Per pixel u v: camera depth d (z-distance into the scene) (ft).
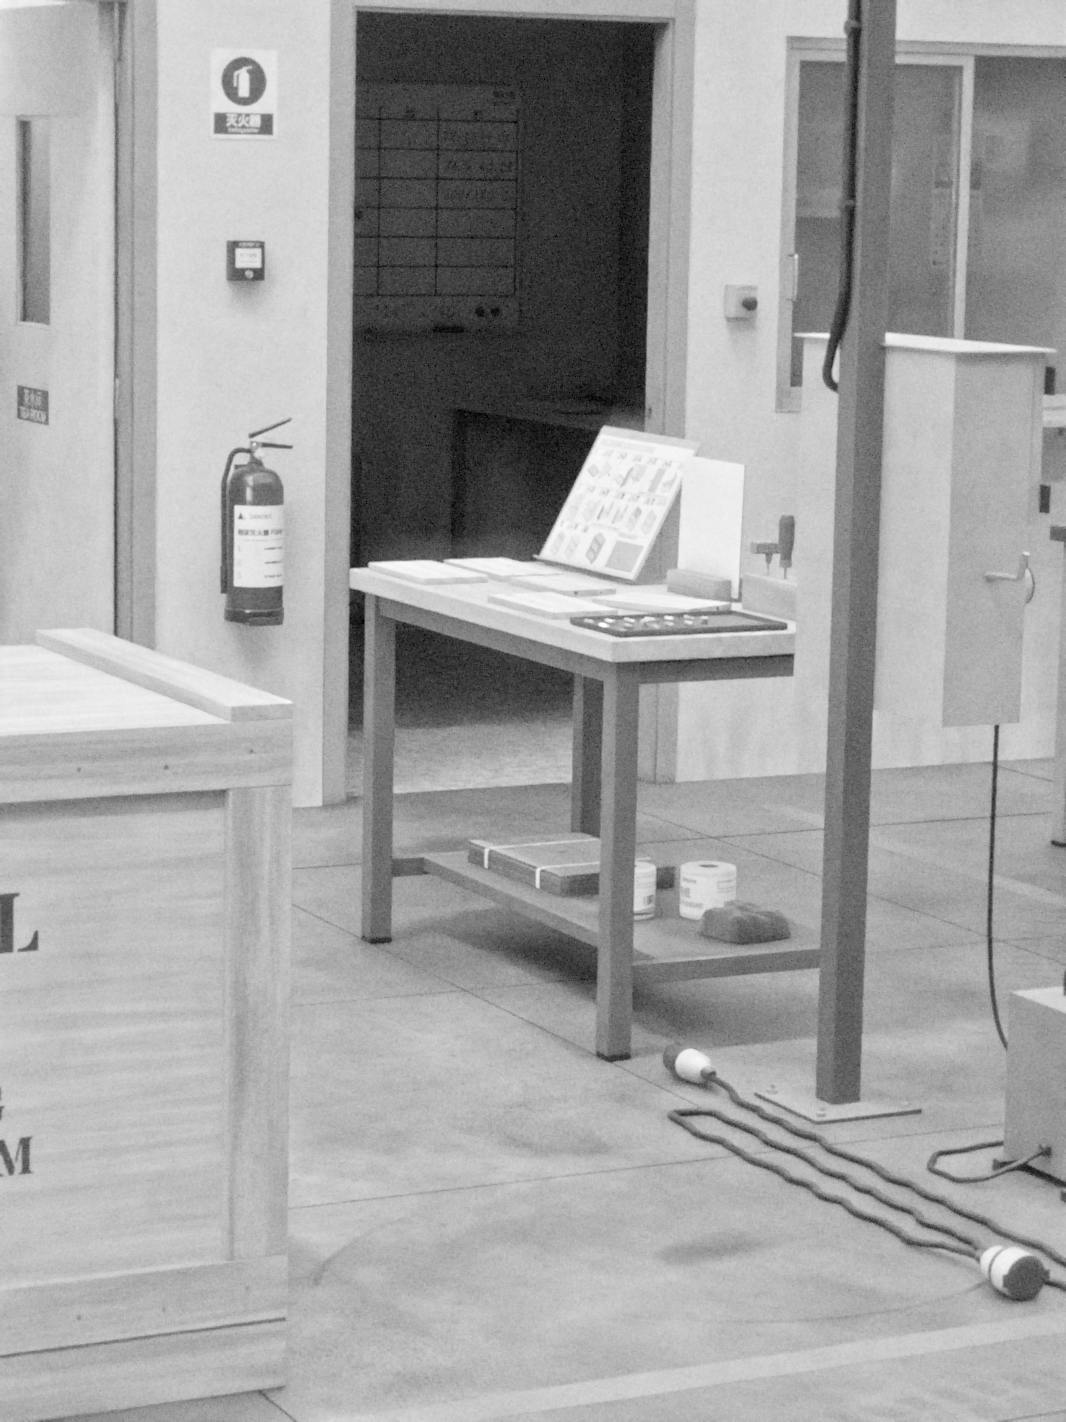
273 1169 16.187
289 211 30.023
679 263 31.660
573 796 26.247
